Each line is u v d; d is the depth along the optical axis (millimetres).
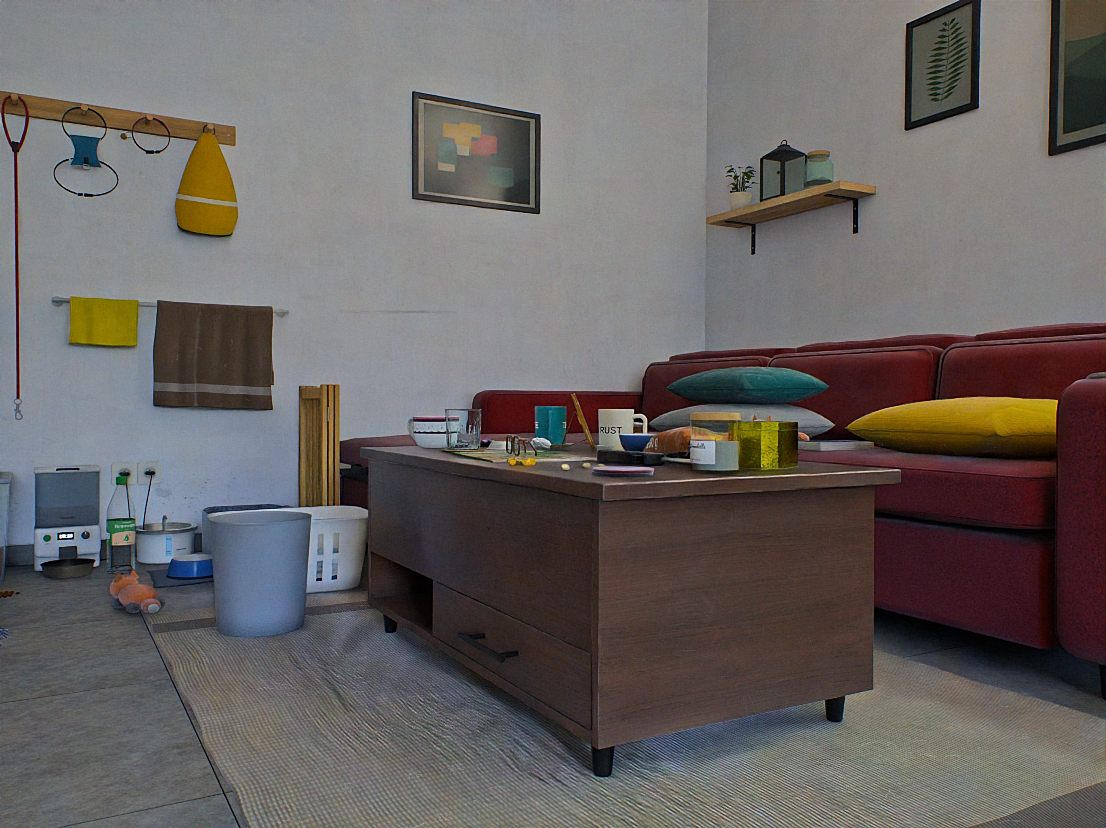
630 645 1302
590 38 4143
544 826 1180
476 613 1635
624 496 1257
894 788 1304
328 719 1573
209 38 3339
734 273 4303
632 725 1306
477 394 3760
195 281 3325
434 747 1446
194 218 3249
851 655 1524
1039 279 2995
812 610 1478
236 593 2102
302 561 2179
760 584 1422
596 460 1736
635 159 4275
